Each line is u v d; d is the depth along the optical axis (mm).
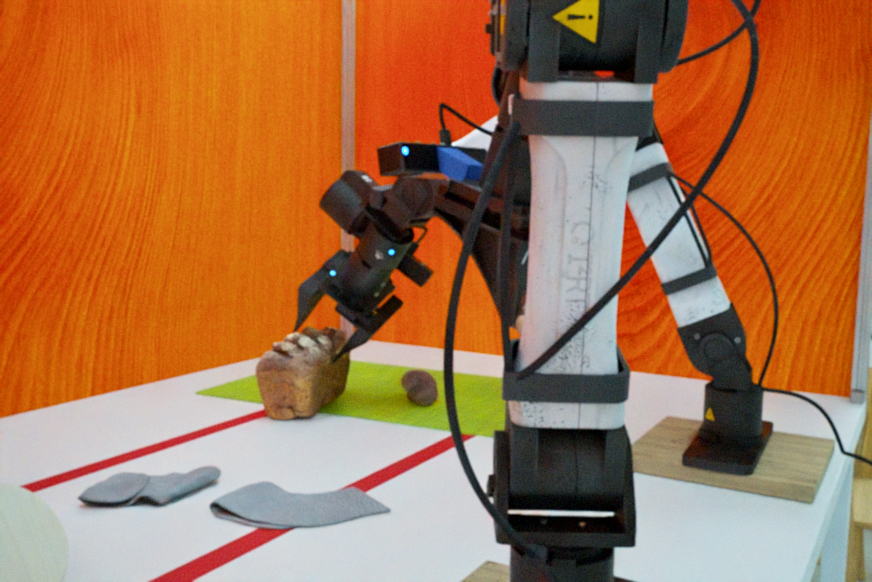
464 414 1152
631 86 445
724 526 784
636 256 1436
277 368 1088
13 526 624
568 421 500
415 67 1610
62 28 1140
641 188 951
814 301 1307
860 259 1254
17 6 1083
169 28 1296
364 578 667
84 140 1182
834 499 905
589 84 445
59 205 1155
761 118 1320
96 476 890
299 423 1103
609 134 450
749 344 1359
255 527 763
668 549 731
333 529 762
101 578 660
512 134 447
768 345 1345
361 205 1068
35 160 1120
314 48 1595
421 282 1189
